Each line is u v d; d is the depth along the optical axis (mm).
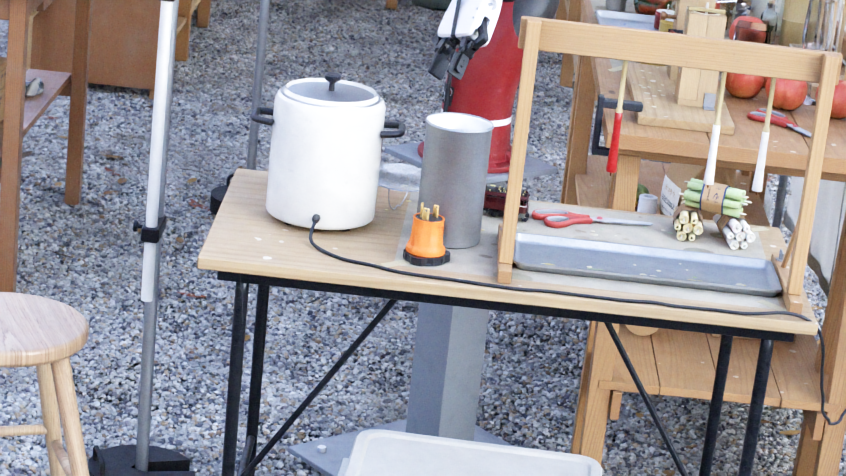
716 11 4005
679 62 3227
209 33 7750
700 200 3594
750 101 4201
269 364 4721
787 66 3223
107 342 4740
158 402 4443
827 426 4041
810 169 3250
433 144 3384
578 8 7439
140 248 5375
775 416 4736
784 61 3221
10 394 4401
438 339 4131
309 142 3372
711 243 3601
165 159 3818
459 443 3780
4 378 4489
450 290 3261
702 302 3302
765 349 3308
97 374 4549
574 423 4284
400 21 8270
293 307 5079
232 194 3580
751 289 3347
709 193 3590
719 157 3853
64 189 5780
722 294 3348
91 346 4713
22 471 4053
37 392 4424
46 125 6364
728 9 4756
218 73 7183
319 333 4942
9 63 4696
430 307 4137
